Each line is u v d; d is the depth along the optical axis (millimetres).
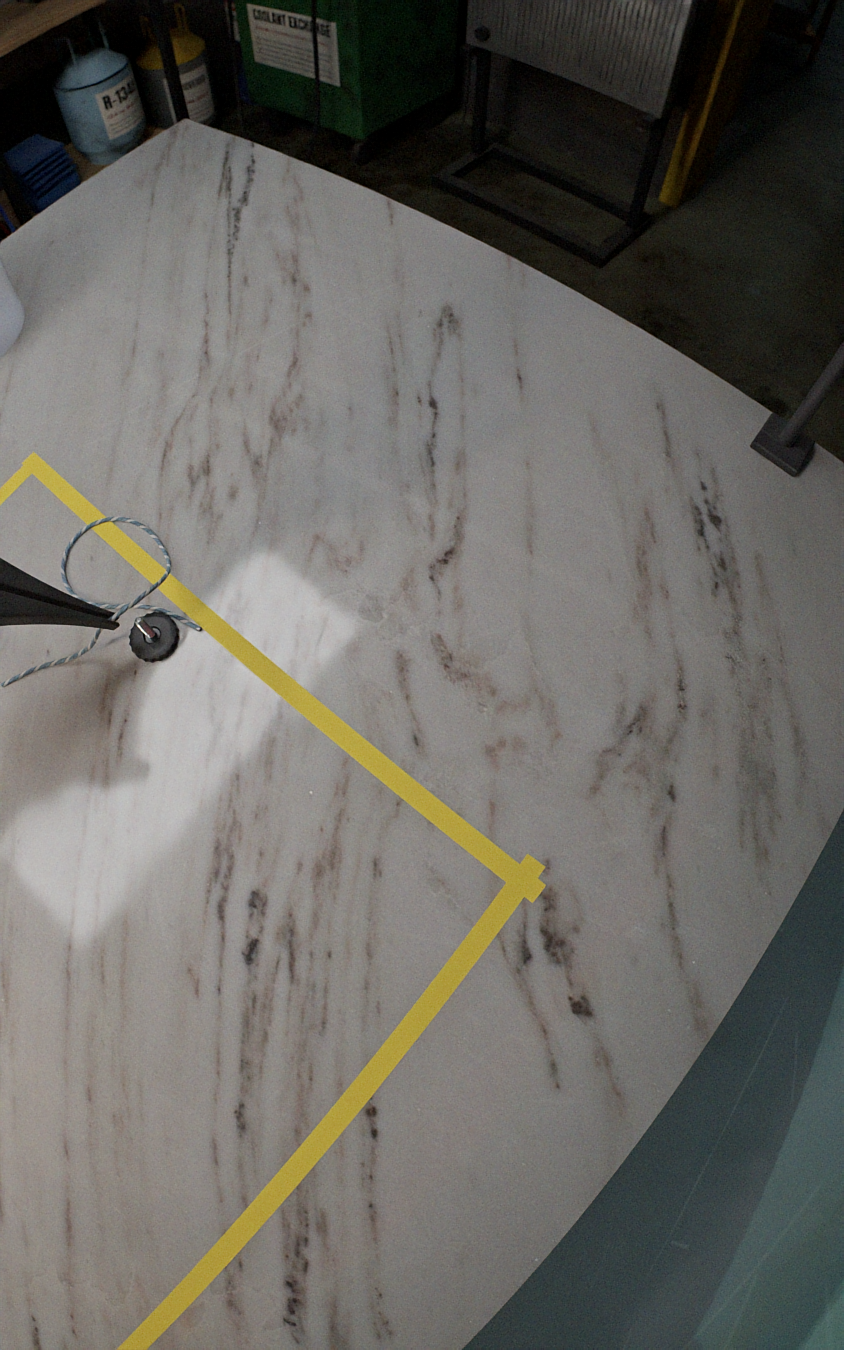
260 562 658
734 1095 435
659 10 1149
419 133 1975
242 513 675
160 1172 479
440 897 566
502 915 563
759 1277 271
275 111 1870
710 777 606
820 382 620
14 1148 474
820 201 1980
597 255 1733
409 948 552
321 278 787
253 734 604
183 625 635
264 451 700
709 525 690
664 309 1726
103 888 555
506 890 569
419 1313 449
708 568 674
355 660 630
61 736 596
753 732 621
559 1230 477
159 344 748
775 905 570
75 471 688
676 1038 532
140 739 599
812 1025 413
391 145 1945
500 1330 422
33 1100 490
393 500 685
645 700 627
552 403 732
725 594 665
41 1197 461
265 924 553
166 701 611
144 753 595
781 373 1674
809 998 441
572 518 685
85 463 691
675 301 1740
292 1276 456
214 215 829
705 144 1705
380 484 690
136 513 672
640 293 1742
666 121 1442
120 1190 471
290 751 601
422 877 571
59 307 770
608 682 631
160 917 550
